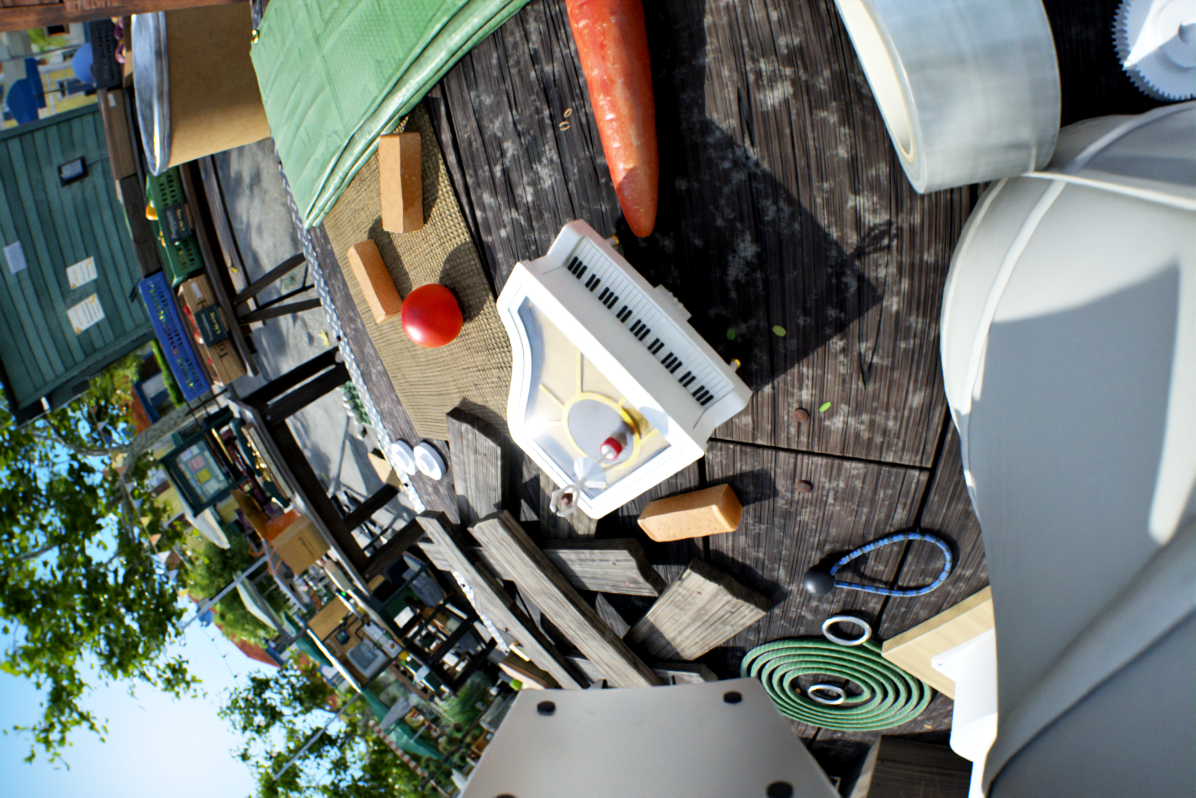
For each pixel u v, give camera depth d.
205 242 0.991
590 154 0.239
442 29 0.205
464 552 0.549
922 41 0.066
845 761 0.457
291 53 0.273
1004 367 0.090
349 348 0.549
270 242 2.386
